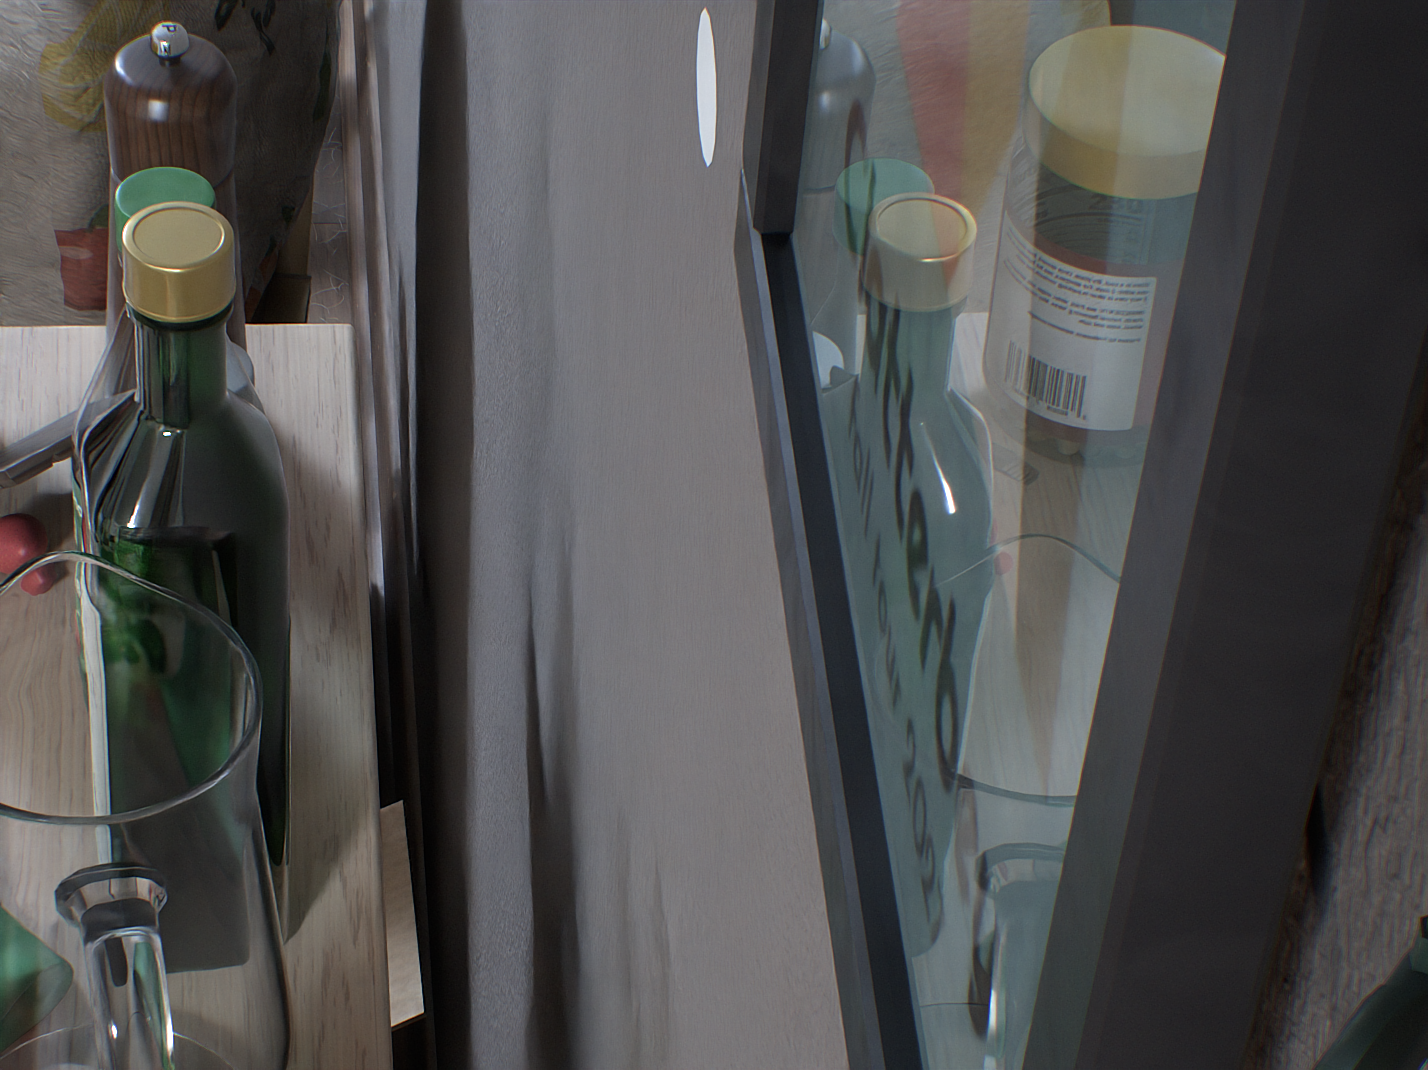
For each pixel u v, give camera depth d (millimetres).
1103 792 427
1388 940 426
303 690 1496
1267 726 403
